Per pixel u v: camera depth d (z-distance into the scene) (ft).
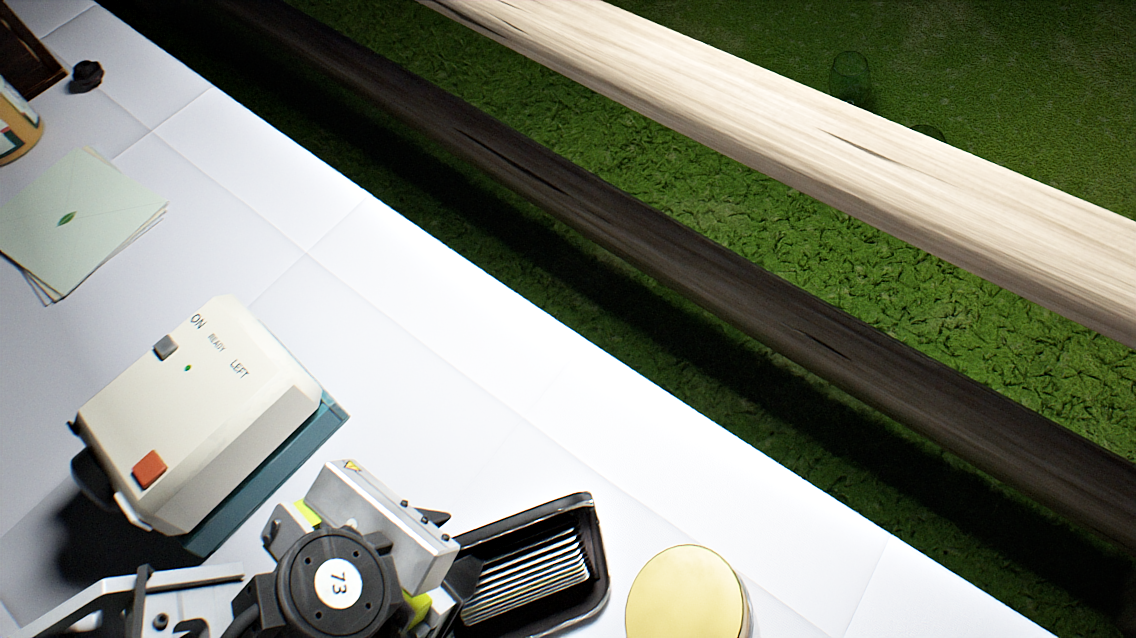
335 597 1.213
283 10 5.229
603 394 2.177
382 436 2.116
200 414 1.867
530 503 1.987
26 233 2.593
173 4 7.085
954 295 4.795
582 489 2.006
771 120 2.639
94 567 1.907
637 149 5.741
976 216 2.350
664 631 1.468
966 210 2.365
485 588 1.741
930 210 2.415
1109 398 4.393
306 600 1.180
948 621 1.771
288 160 2.794
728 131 2.720
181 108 2.991
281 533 1.583
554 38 3.038
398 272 2.466
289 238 2.567
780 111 2.657
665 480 2.014
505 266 5.163
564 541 1.787
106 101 3.034
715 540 1.912
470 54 6.500
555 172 4.241
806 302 3.664
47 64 3.064
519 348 2.279
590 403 2.161
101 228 2.597
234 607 1.167
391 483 2.031
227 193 2.703
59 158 2.842
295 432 2.029
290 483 2.037
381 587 1.279
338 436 2.119
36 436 2.138
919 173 2.458
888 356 3.481
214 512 1.897
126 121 2.956
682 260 3.874
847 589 1.826
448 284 2.431
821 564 1.866
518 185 4.330
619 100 2.949
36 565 1.912
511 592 1.764
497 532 1.732
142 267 2.509
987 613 1.777
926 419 3.370
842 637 1.760
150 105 3.009
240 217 2.632
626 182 5.544
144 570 1.152
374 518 1.442
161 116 2.966
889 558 1.867
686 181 5.572
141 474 1.758
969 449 3.308
